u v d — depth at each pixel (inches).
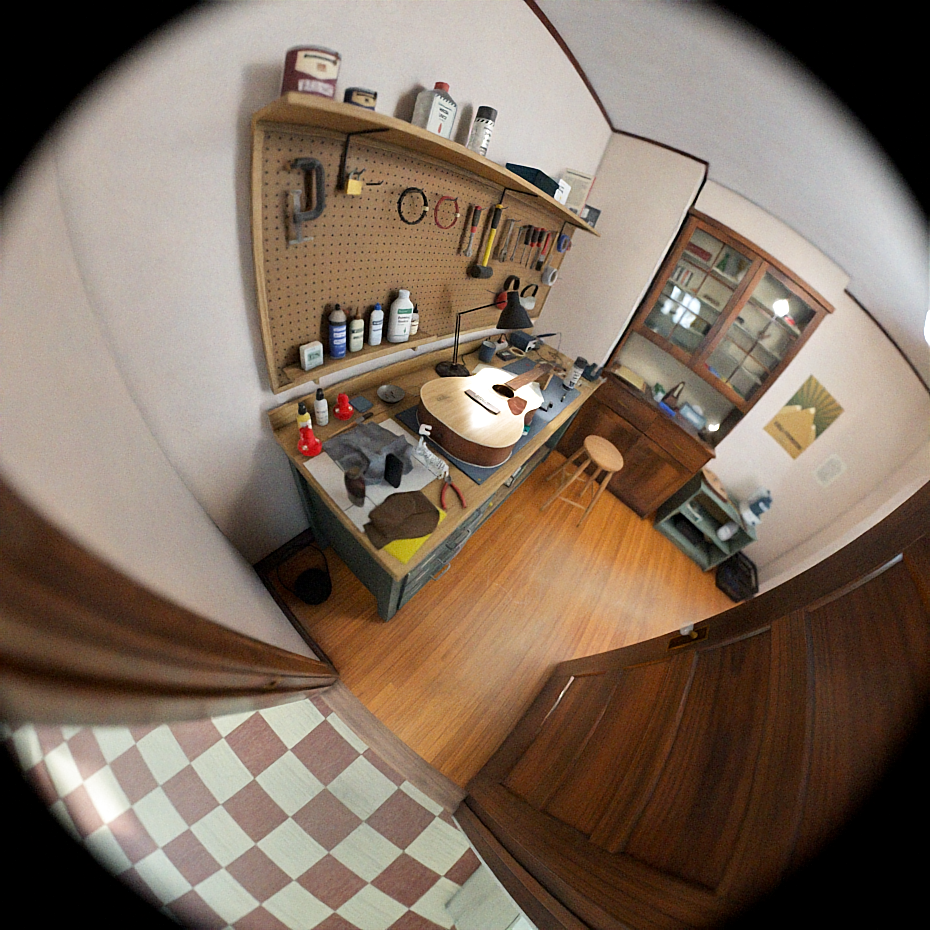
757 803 5.71
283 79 7.72
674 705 20.16
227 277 18.61
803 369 45.58
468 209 31.64
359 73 11.40
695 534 82.40
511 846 17.67
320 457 32.43
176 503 18.70
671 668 25.21
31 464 3.06
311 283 24.57
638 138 34.32
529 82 19.76
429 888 19.39
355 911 13.72
